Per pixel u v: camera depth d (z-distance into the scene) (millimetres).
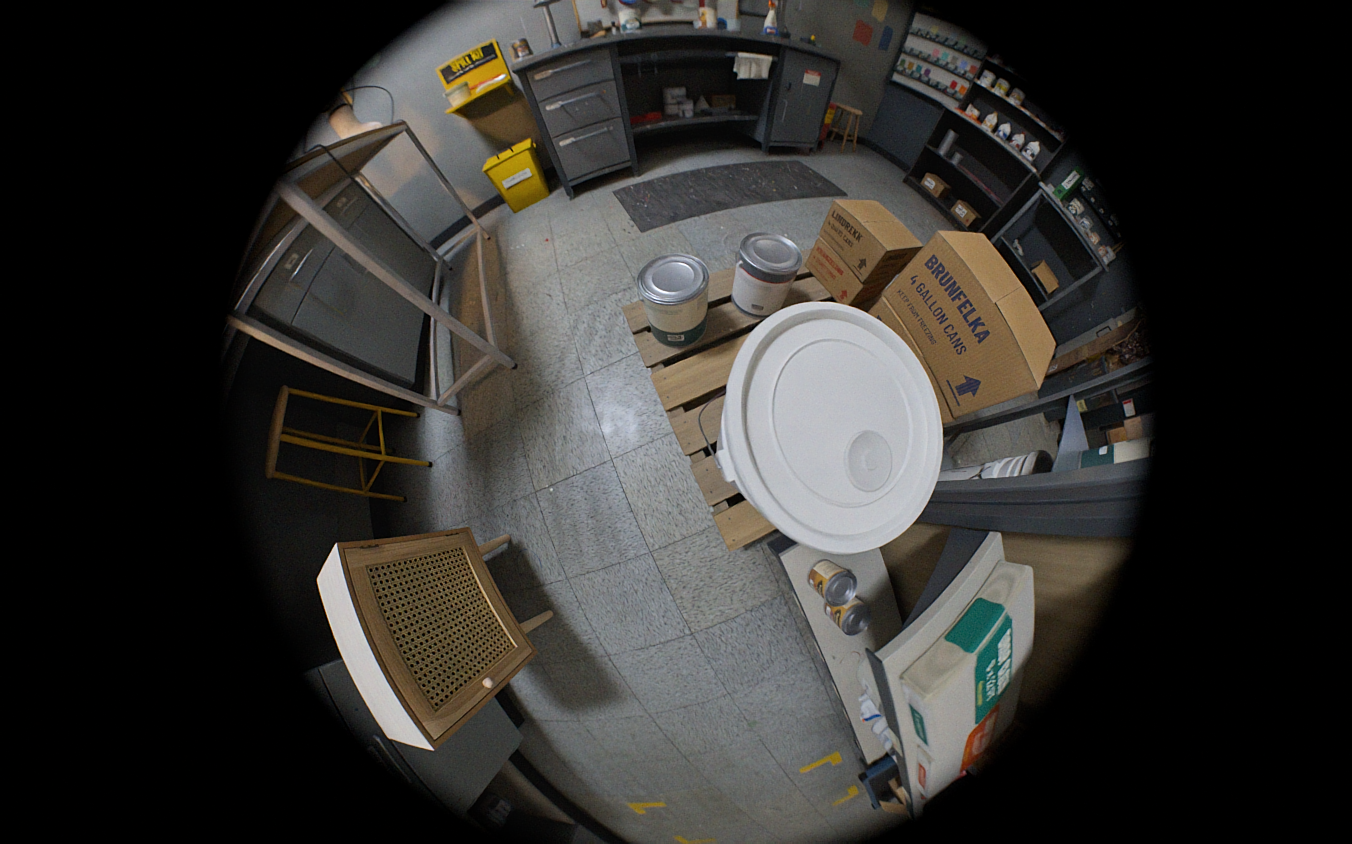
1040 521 100
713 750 390
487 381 808
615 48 403
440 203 933
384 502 663
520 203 1127
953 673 81
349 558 144
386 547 231
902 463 226
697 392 632
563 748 370
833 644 419
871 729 277
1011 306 209
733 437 228
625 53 597
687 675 512
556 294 904
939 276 297
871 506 216
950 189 1002
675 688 496
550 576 613
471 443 741
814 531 202
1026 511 127
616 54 435
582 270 934
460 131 606
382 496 550
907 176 1202
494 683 226
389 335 600
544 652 528
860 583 464
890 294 436
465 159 792
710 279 735
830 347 268
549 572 617
